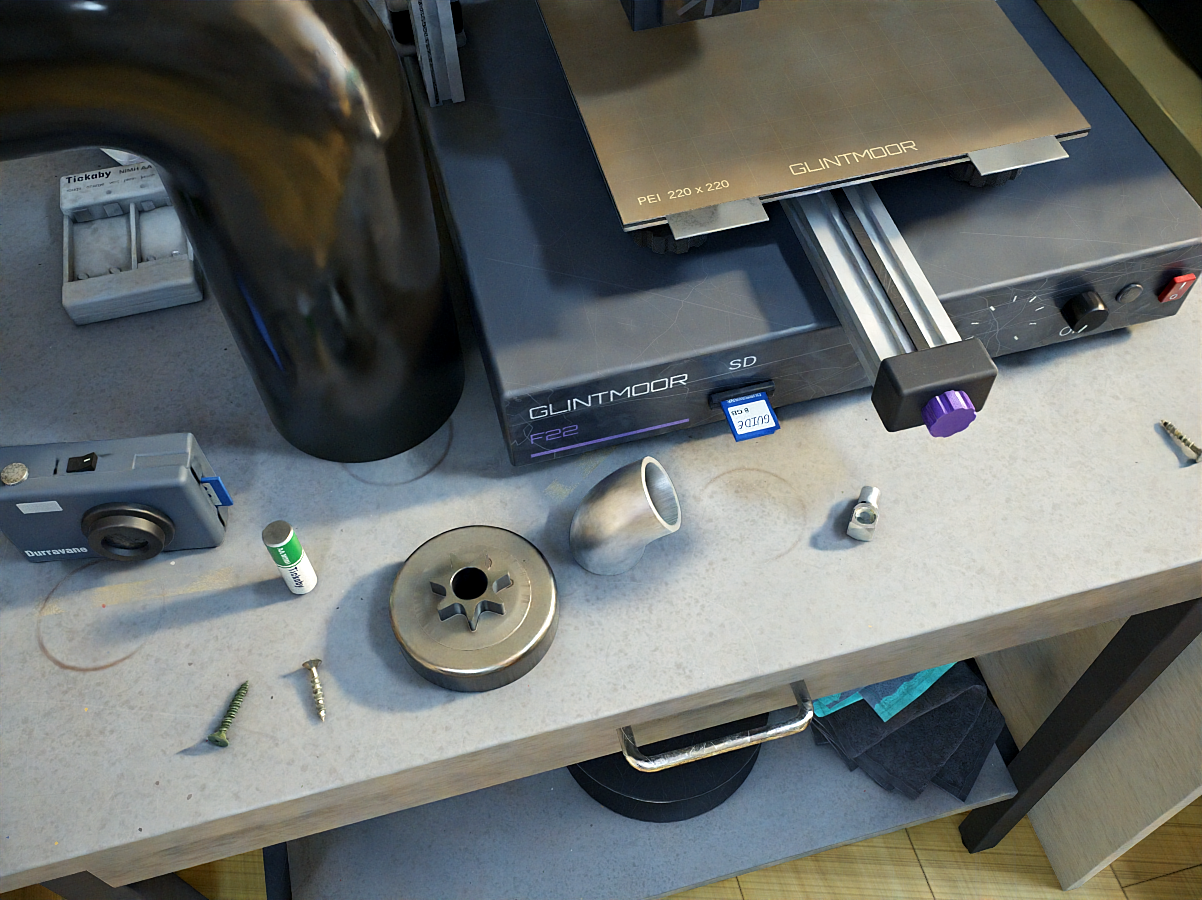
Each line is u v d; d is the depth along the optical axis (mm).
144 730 520
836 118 556
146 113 403
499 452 603
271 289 489
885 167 536
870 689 1052
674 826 1026
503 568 539
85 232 685
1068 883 1169
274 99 414
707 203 525
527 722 519
